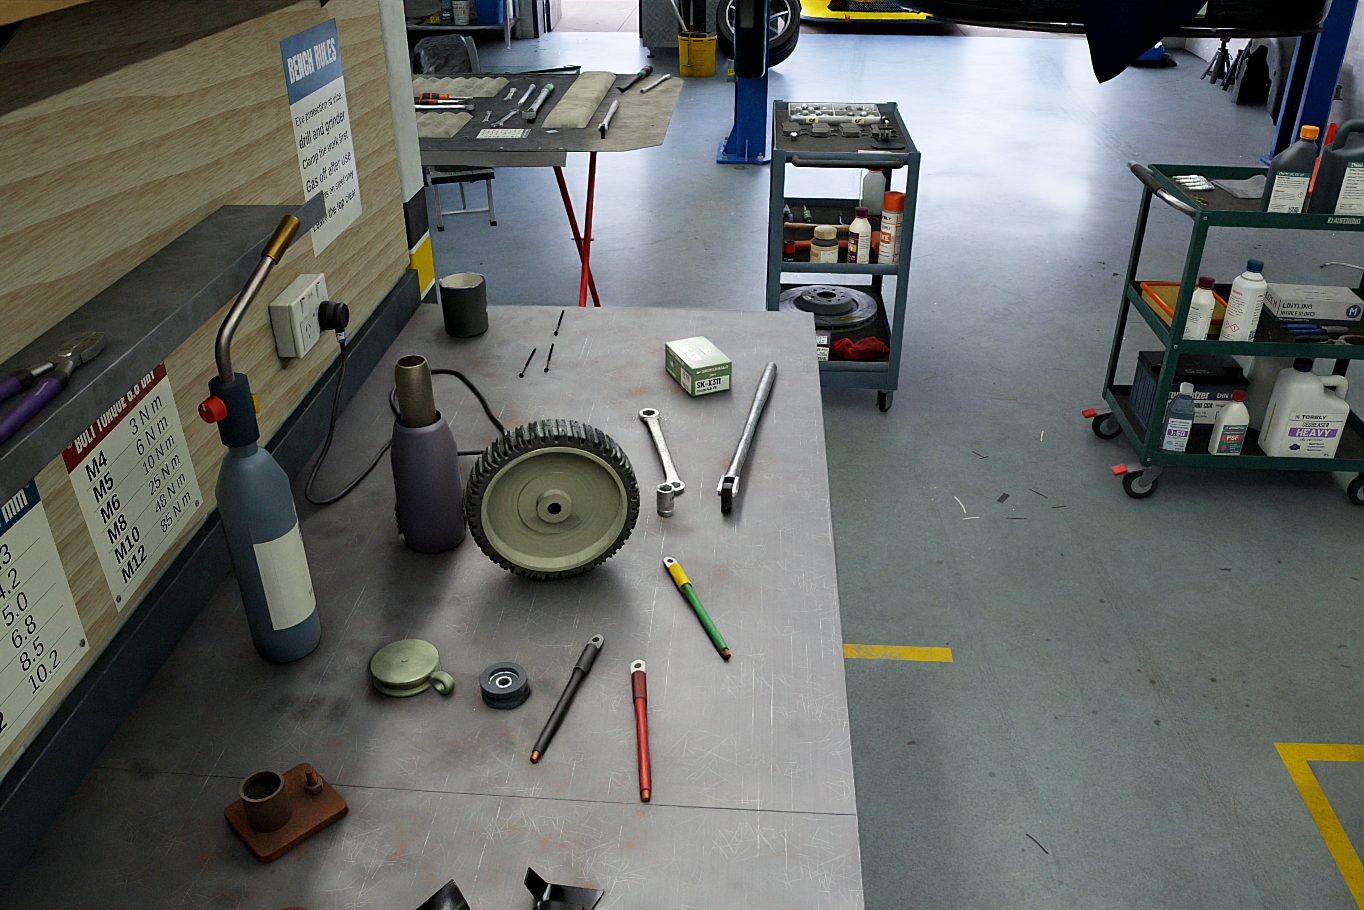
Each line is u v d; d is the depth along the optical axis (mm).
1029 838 2079
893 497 3152
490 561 1351
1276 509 3080
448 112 3395
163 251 1134
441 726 1102
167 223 1153
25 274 923
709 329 1967
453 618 1254
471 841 975
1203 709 2379
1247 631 2610
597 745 1079
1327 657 2521
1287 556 2879
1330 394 2991
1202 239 2709
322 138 1562
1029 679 2474
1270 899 1942
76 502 1009
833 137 3427
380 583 1312
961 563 2868
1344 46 5750
